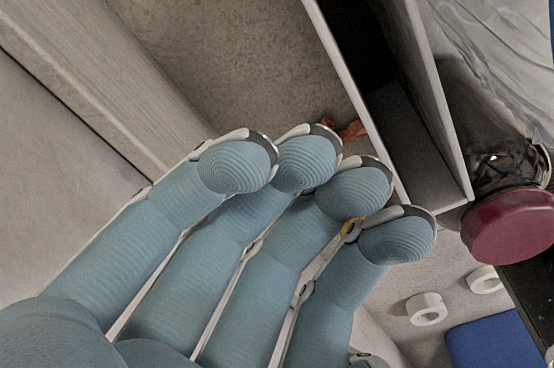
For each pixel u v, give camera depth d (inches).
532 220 8.73
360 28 11.08
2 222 6.41
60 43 8.23
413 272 21.06
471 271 21.39
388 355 23.66
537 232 9.06
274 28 11.54
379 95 12.24
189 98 12.94
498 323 24.54
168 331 3.34
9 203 6.65
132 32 11.35
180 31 11.42
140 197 3.68
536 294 10.67
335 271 4.36
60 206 7.57
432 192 9.08
